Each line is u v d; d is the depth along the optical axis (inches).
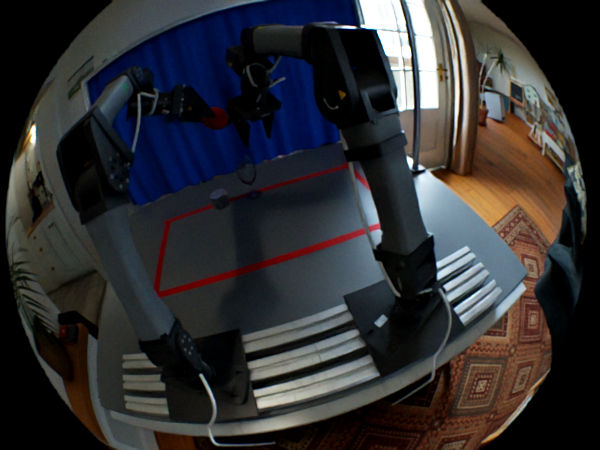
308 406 13.82
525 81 93.82
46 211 47.47
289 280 22.77
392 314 15.73
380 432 27.74
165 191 40.80
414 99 26.18
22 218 39.81
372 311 16.93
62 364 15.30
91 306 58.49
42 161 33.42
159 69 27.35
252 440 29.88
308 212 29.69
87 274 71.66
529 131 110.67
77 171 9.12
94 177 8.45
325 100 10.05
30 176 45.67
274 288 22.36
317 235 26.55
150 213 37.32
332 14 28.10
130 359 15.98
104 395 13.17
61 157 7.05
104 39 25.34
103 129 8.21
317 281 22.14
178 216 34.56
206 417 12.10
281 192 33.95
